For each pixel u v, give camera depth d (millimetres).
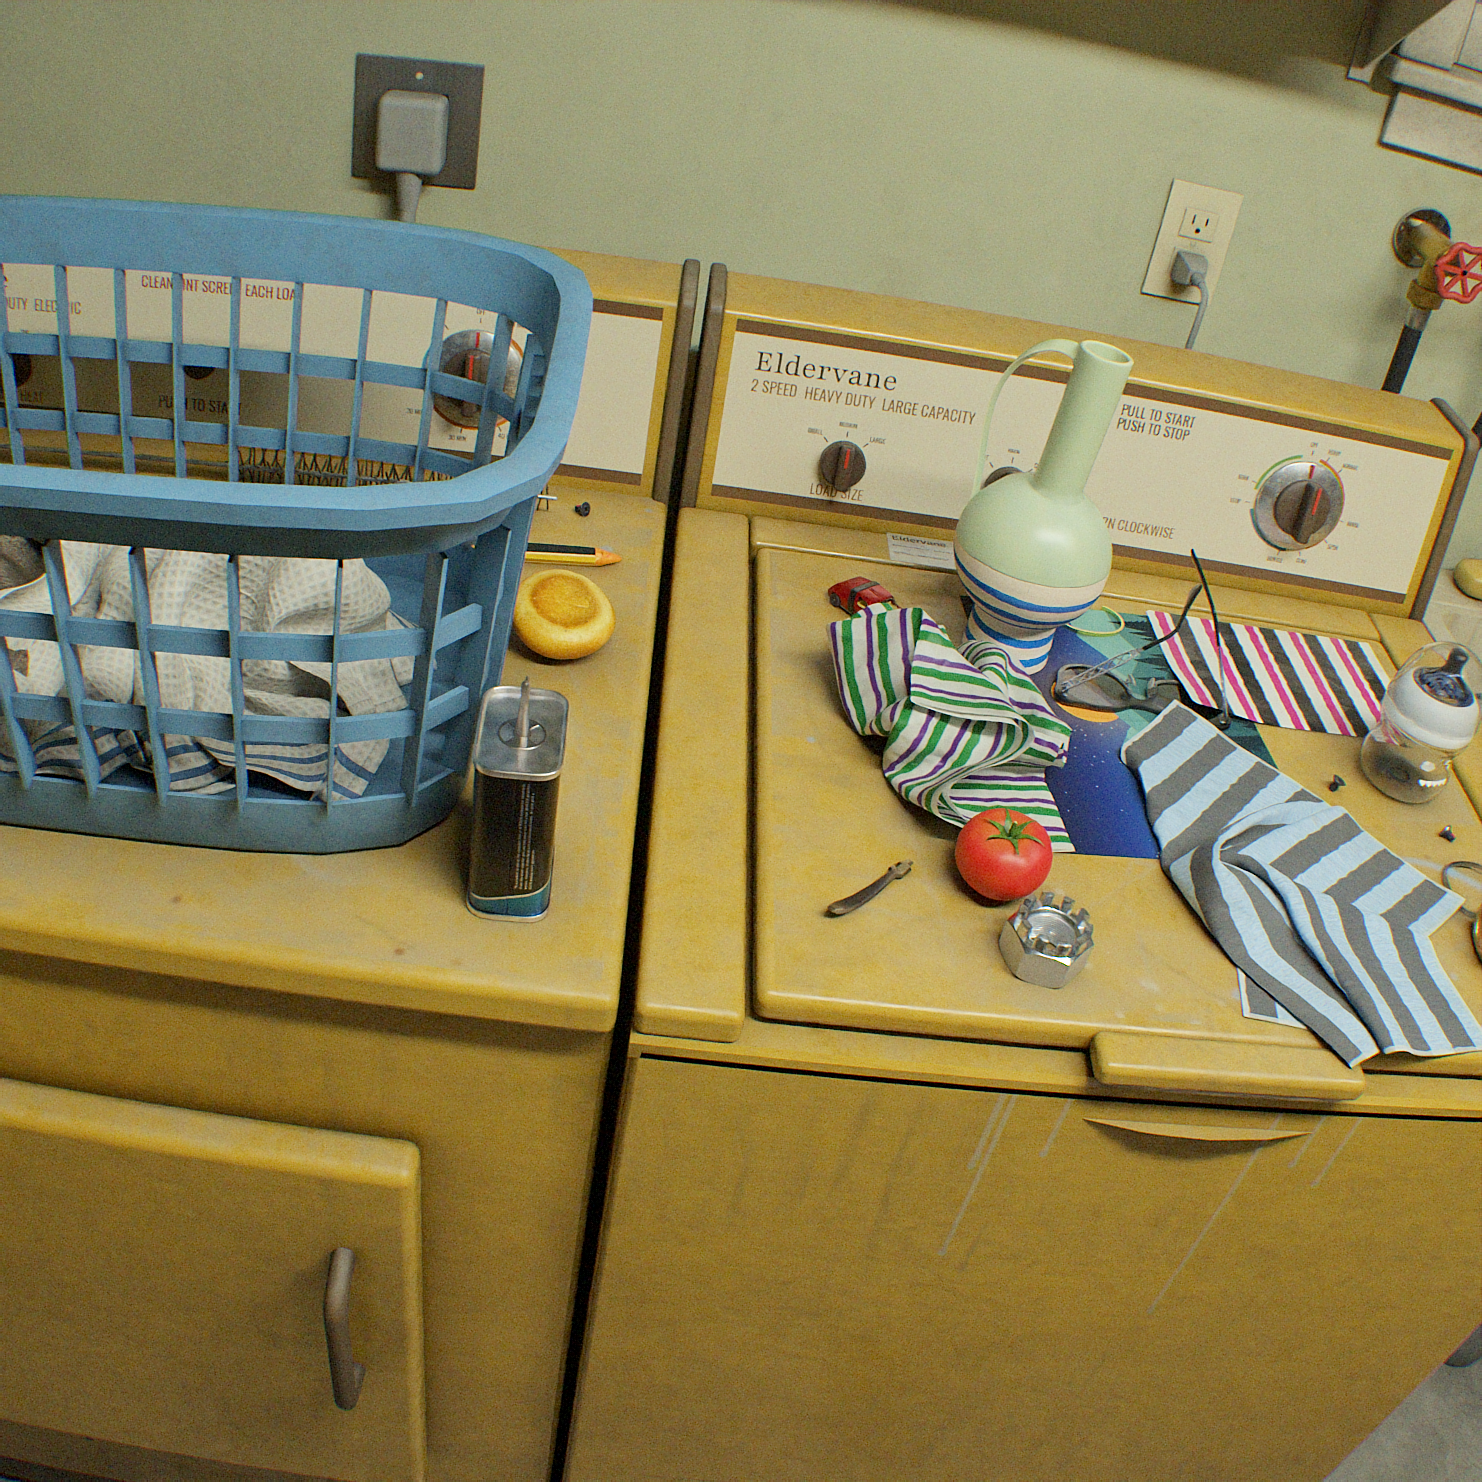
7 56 1176
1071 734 1017
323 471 1159
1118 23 1163
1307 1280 939
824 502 1201
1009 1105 812
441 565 688
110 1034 814
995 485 1019
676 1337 980
